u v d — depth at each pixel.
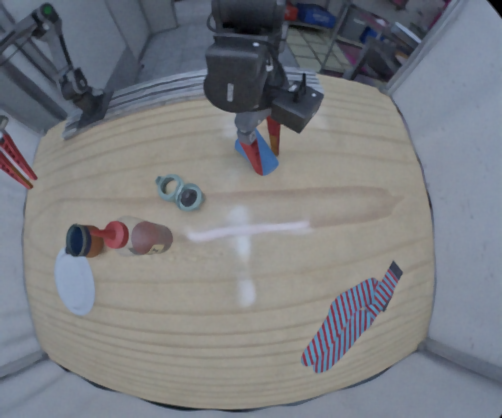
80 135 0.454
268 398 0.333
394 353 0.339
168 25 1.616
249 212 0.409
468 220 0.250
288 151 0.432
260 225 0.405
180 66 1.501
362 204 0.412
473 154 0.200
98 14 0.527
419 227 0.401
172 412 0.307
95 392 0.290
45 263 0.385
